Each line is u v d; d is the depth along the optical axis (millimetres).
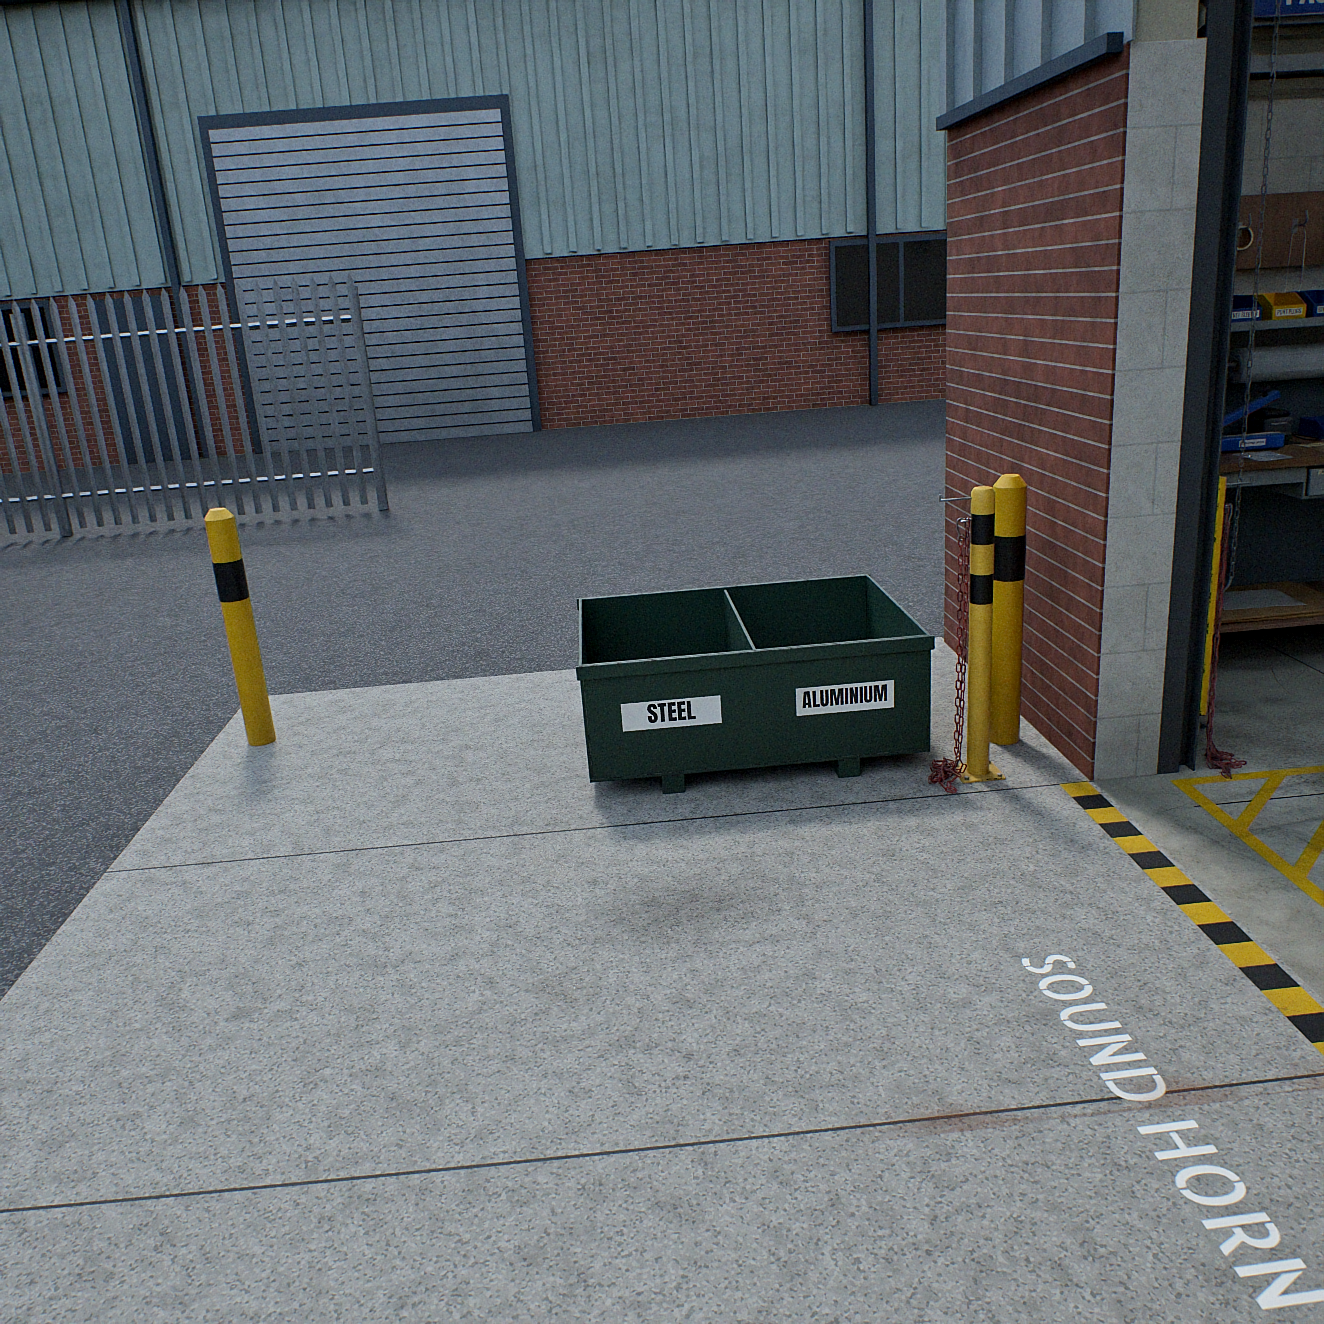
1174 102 3161
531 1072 2571
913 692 3888
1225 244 3344
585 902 3280
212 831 3914
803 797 3844
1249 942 2848
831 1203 2141
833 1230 2079
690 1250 2059
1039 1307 1890
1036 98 3738
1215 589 3622
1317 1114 2263
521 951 3056
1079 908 3060
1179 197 3241
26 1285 2078
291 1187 2277
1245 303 4570
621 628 4653
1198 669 3726
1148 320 3344
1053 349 3792
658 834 3659
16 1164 2390
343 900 3389
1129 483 3493
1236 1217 2034
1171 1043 2505
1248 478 4349
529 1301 1977
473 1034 2721
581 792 4011
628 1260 2047
